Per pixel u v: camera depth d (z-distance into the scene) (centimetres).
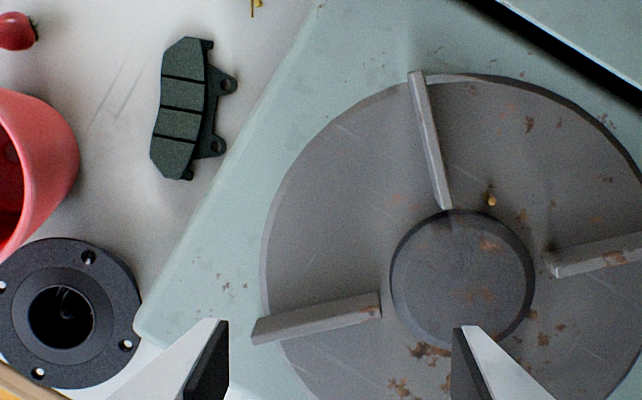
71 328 40.7
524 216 32.3
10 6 39.4
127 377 43.2
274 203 32.7
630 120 31.4
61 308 38.7
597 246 31.4
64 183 37.0
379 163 32.1
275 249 32.9
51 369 38.8
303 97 31.9
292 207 32.5
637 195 31.7
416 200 32.4
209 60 39.5
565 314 33.0
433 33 31.1
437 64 31.3
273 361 34.3
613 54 29.2
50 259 37.6
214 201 33.0
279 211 32.6
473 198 32.2
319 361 33.9
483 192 32.2
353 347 33.8
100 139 40.6
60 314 38.6
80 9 39.3
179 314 34.0
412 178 32.2
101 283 37.7
